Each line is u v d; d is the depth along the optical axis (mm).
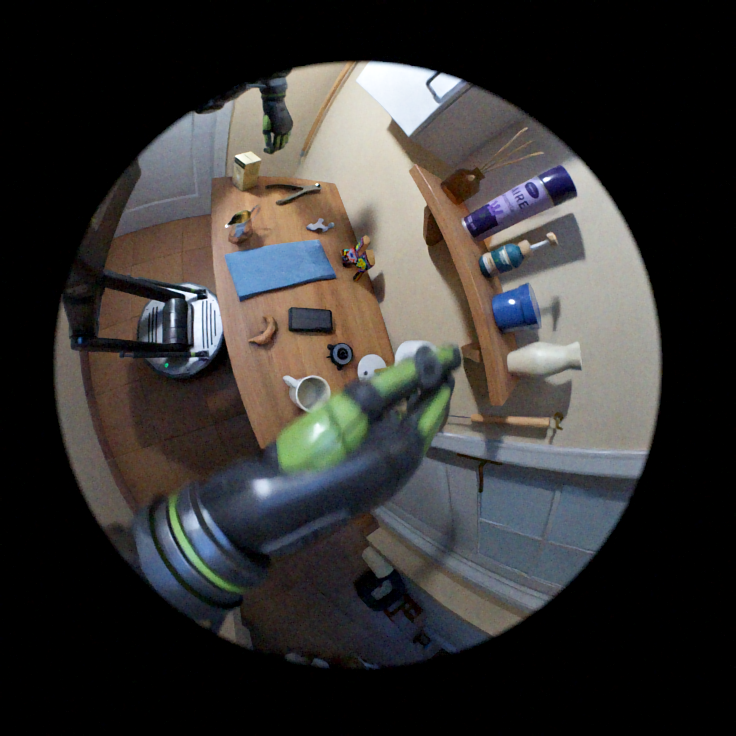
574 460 248
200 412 949
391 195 473
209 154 544
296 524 57
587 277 186
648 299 94
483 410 455
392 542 1190
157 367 671
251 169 380
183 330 695
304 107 451
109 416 608
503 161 209
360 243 507
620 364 163
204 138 431
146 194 518
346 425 74
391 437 78
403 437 78
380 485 70
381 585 1327
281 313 498
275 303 492
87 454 380
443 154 258
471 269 259
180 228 887
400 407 700
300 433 72
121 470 595
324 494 62
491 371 274
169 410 847
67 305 134
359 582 1268
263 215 480
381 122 355
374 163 461
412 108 171
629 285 120
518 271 296
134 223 628
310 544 1160
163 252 836
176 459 824
